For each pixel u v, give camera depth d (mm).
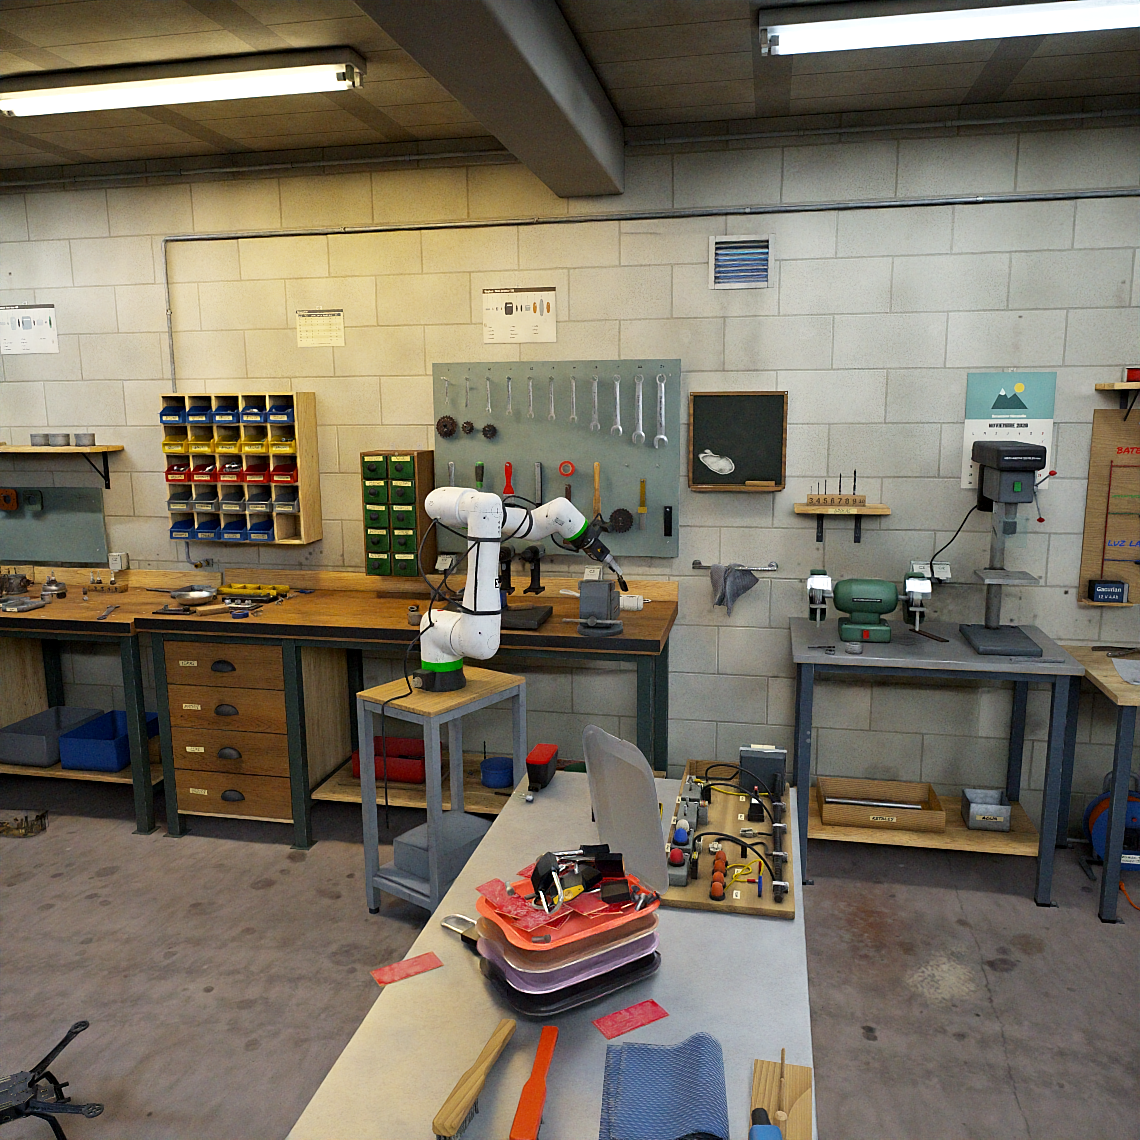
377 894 3212
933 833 3375
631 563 3860
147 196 4012
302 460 3918
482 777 3779
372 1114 1137
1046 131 3296
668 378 3673
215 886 3409
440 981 1397
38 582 4431
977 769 3720
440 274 3815
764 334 3602
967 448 3518
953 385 3498
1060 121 3282
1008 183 3347
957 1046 2533
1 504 4349
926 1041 2554
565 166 3171
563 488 3833
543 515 3331
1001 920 3142
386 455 3989
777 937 1504
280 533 4001
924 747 3747
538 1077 1154
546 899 1360
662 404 3659
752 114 3426
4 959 2968
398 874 3178
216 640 3622
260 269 3966
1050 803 3158
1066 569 3527
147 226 4035
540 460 3832
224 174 3927
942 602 3638
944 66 2944
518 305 3768
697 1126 1084
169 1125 2279
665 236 3614
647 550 3807
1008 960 2918
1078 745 3627
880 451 3589
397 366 3917
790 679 3809
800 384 3607
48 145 3748
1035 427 3458
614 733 4001
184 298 4058
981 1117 2282
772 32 2541
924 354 3500
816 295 3540
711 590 3812
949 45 2768
